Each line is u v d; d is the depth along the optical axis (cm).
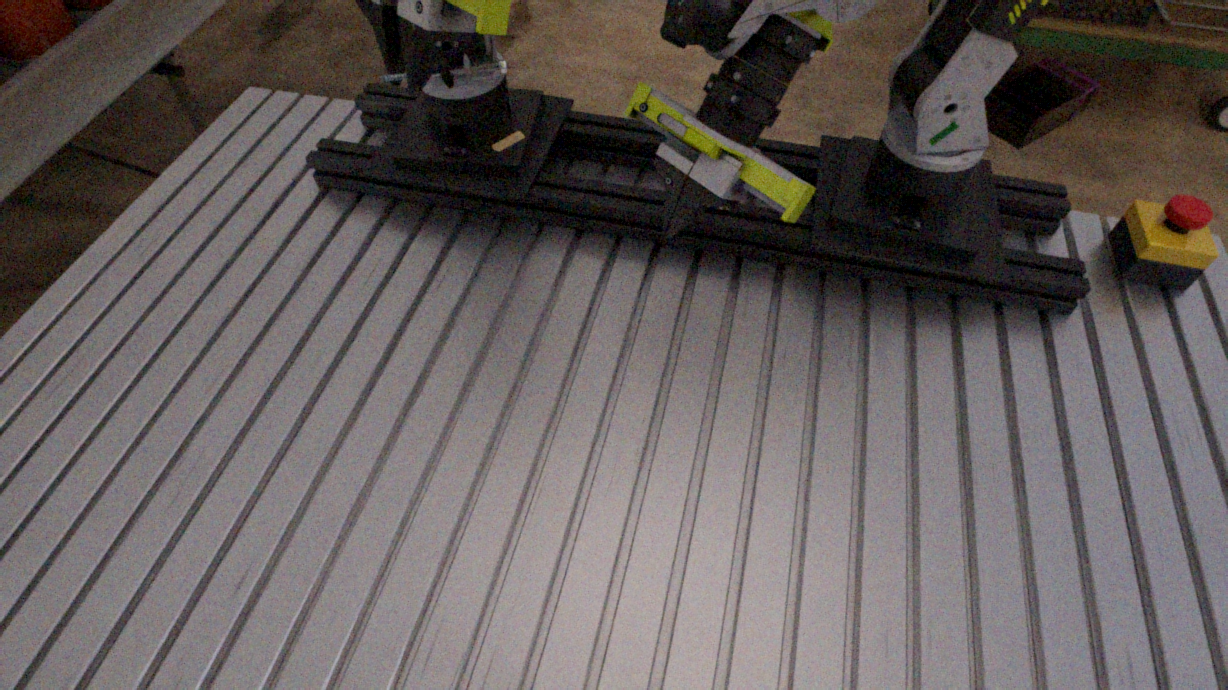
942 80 56.0
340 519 54.5
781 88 54.2
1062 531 53.5
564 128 79.4
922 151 61.2
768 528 53.9
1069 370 63.0
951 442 58.5
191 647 48.5
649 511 54.9
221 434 59.3
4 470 57.1
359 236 74.3
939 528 53.8
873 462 57.4
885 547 52.9
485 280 70.3
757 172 55.6
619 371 64.7
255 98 90.8
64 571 51.8
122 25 131.0
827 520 54.3
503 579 52.7
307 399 61.6
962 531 53.7
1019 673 47.2
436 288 69.6
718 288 69.4
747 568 52.0
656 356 64.3
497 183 72.5
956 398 62.7
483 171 73.0
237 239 74.2
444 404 61.1
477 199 75.4
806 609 50.1
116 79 131.9
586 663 47.9
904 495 55.6
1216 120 229.5
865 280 71.7
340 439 59.9
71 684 46.8
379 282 70.3
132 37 133.7
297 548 53.0
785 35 51.3
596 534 53.7
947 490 55.8
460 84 69.0
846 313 67.4
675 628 49.3
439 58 50.5
